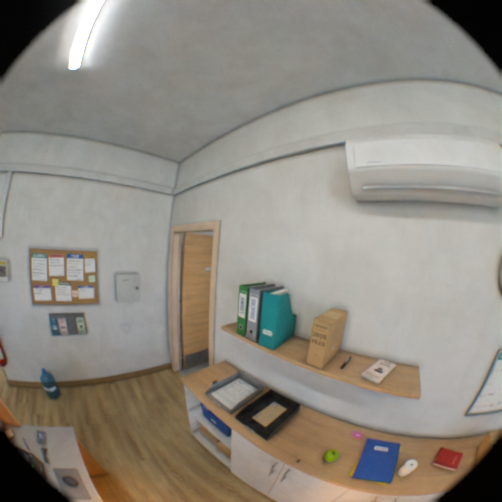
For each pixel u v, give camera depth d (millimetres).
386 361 700
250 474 693
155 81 853
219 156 1732
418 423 473
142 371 2069
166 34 459
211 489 628
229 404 984
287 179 1198
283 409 956
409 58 376
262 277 1313
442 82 372
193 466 860
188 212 2070
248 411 933
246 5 324
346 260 932
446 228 570
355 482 304
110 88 772
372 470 339
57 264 1297
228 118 1414
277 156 1210
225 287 1575
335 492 318
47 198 1132
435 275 608
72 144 1225
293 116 1159
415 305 667
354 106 848
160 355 2320
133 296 1981
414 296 676
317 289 1038
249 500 542
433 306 600
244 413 912
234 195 1544
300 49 618
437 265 603
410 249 704
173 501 395
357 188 766
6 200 663
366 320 834
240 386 1193
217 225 1661
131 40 413
